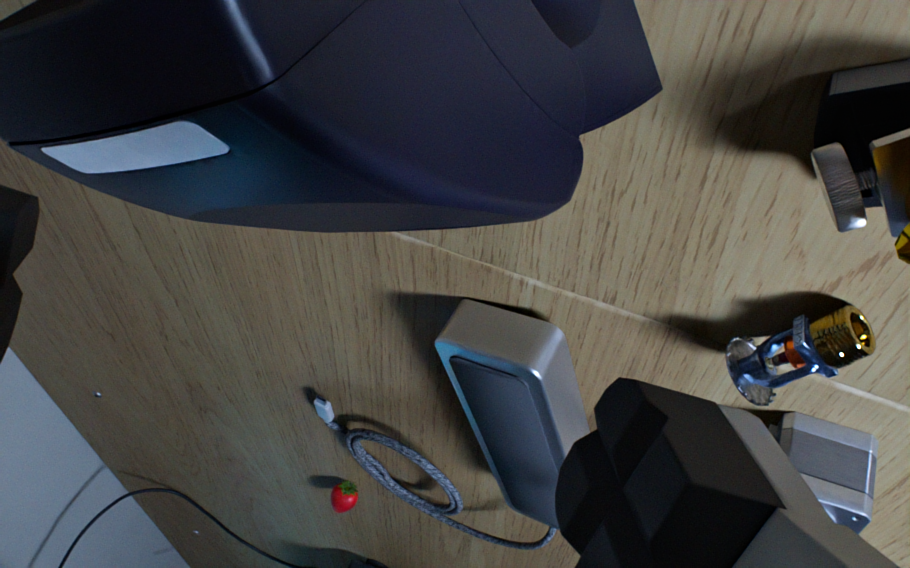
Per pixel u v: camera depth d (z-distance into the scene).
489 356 0.375
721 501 0.064
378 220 0.180
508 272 0.375
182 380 0.655
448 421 0.526
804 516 0.066
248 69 0.110
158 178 0.141
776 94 0.249
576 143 0.191
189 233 0.459
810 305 0.316
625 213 0.314
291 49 0.113
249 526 0.963
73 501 0.979
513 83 0.167
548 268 0.359
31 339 0.720
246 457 0.753
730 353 0.327
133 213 0.466
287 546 0.969
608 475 0.077
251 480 0.807
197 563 1.296
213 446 0.765
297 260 0.438
